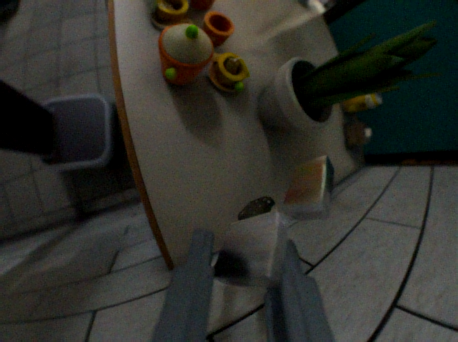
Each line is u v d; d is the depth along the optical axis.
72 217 0.844
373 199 0.273
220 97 0.265
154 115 0.224
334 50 0.432
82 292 0.198
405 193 0.238
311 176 0.083
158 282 0.219
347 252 0.177
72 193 0.848
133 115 0.212
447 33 0.133
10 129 0.318
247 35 0.287
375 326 0.076
